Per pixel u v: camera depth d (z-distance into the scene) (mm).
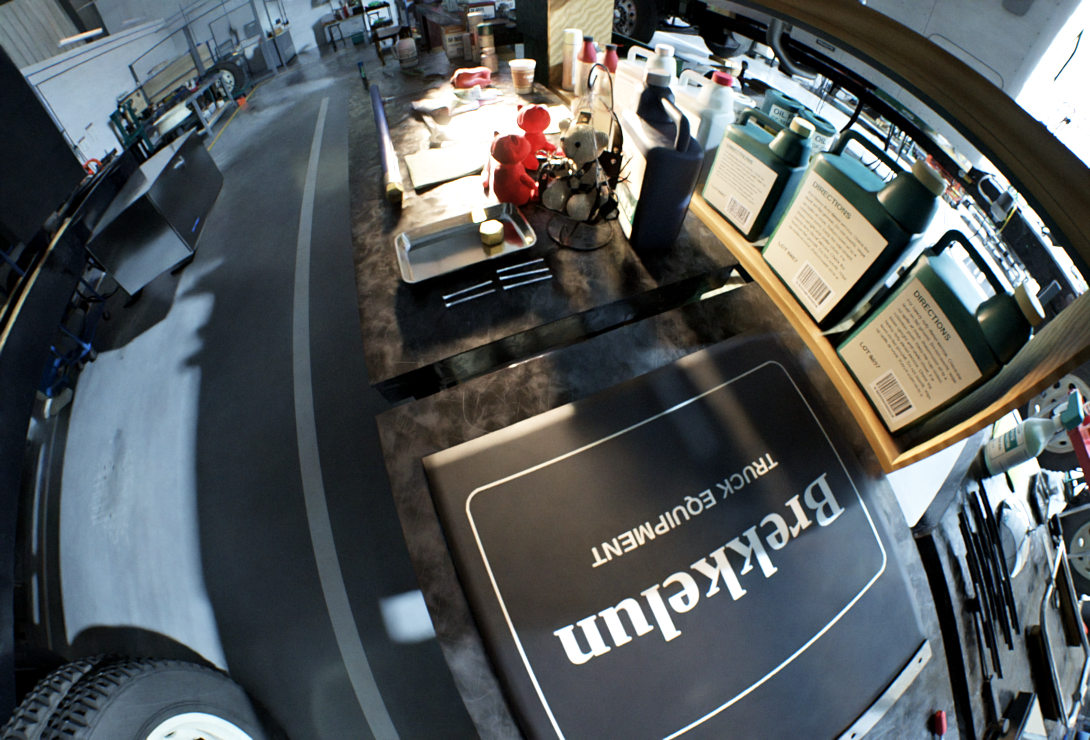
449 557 402
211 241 2192
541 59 1476
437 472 448
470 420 488
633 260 630
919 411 400
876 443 484
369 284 616
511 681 325
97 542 1016
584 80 997
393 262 641
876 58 233
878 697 238
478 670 335
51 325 708
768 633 331
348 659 986
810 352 532
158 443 1369
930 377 368
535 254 639
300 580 1121
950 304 304
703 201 775
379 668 980
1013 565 238
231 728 550
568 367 525
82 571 885
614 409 487
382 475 1340
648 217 572
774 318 567
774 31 1894
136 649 774
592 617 361
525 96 1035
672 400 491
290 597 1083
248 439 1402
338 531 1226
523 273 607
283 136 3091
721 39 3218
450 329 562
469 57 1315
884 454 468
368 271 632
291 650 975
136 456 1320
